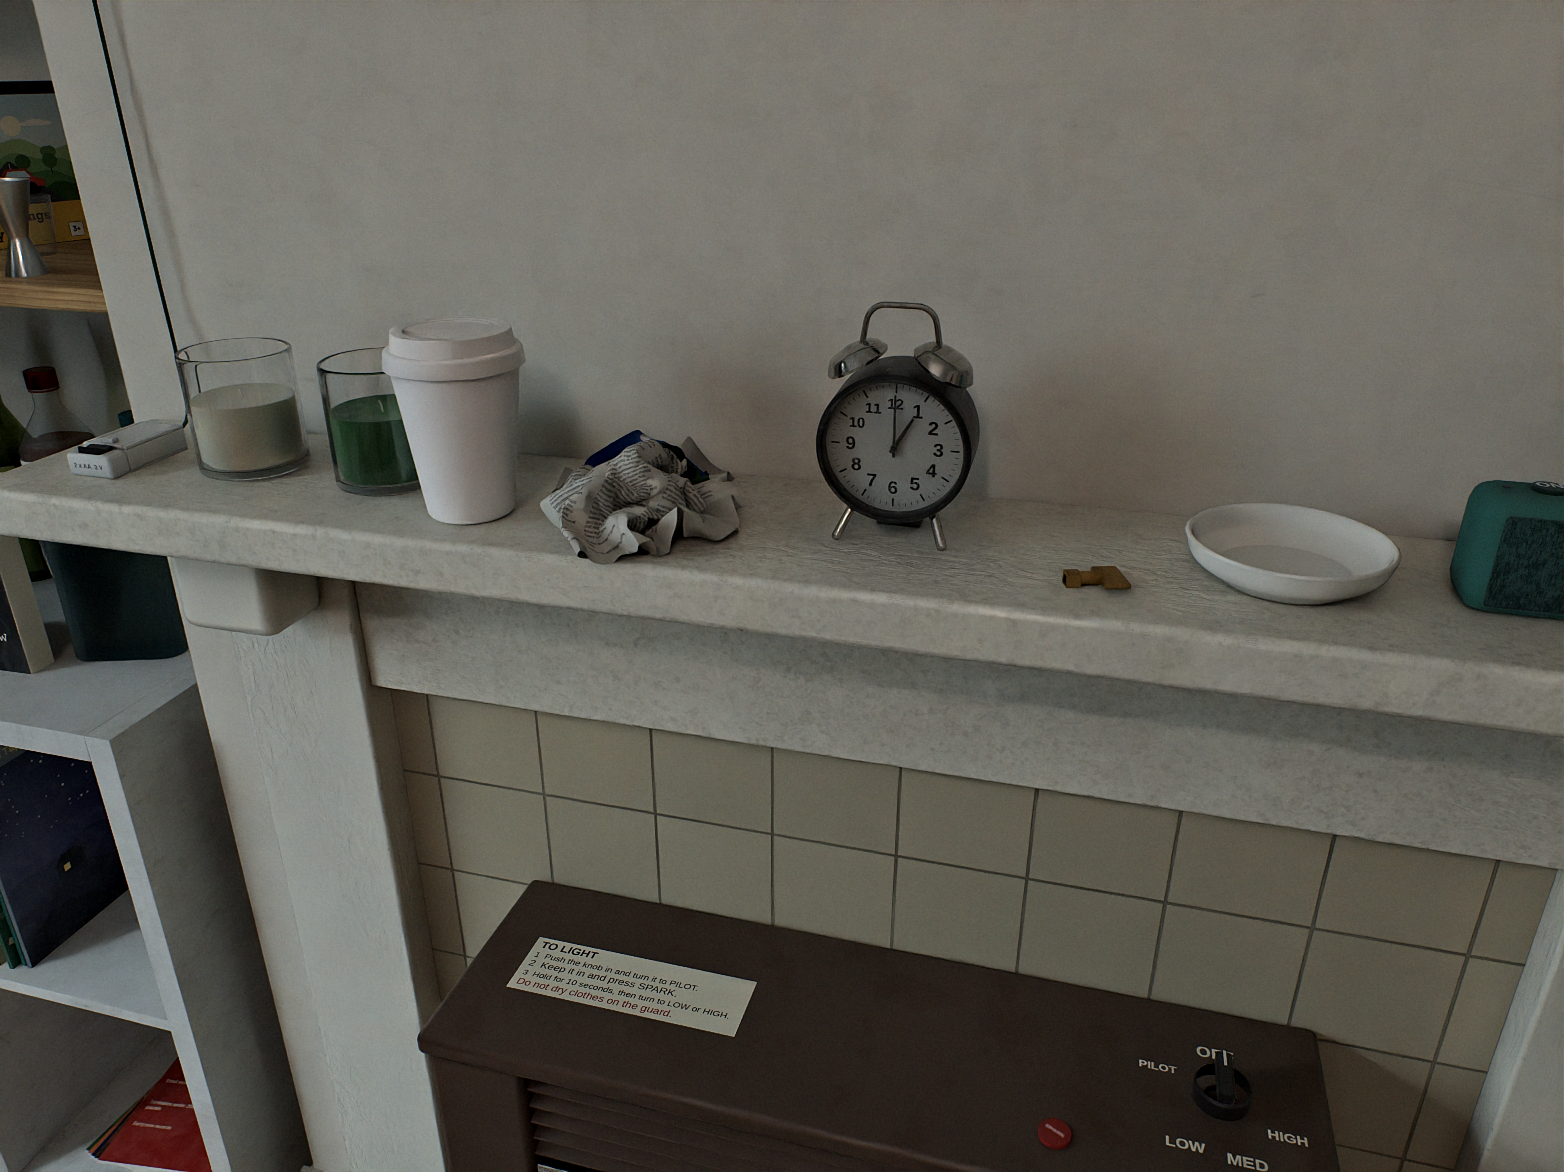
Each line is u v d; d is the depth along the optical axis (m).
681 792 1.008
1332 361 0.738
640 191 0.818
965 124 0.742
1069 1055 0.901
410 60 0.825
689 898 1.056
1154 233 0.737
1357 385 0.740
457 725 1.048
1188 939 0.926
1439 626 0.644
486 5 0.795
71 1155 1.550
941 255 0.778
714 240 0.817
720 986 0.967
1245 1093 0.868
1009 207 0.754
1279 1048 0.907
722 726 0.936
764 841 1.005
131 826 1.153
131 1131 1.555
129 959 1.364
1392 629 0.640
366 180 0.872
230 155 0.895
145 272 0.960
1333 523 0.725
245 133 0.884
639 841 1.045
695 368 0.860
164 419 1.017
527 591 0.750
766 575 0.707
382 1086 1.237
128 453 0.876
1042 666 0.672
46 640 1.240
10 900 1.311
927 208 0.769
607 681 0.949
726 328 0.841
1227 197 0.717
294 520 0.791
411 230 0.878
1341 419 0.751
